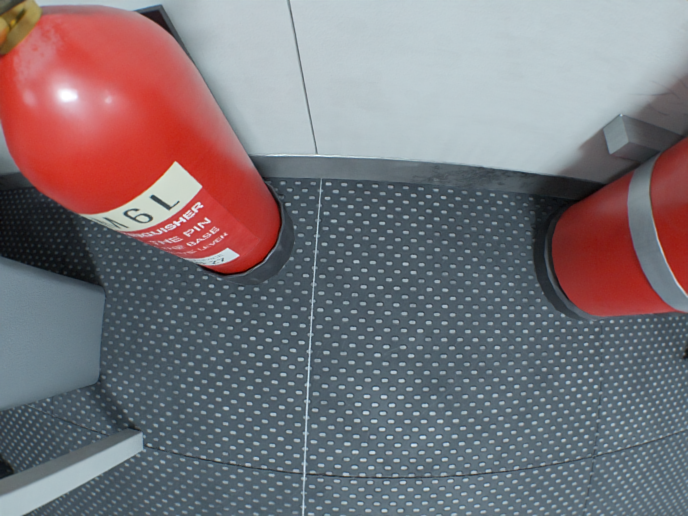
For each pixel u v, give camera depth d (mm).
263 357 563
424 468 520
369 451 528
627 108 318
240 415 542
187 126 206
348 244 603
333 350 566
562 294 539
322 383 554
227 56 313
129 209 211
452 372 555
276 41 295
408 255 598
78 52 127
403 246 602
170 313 579
